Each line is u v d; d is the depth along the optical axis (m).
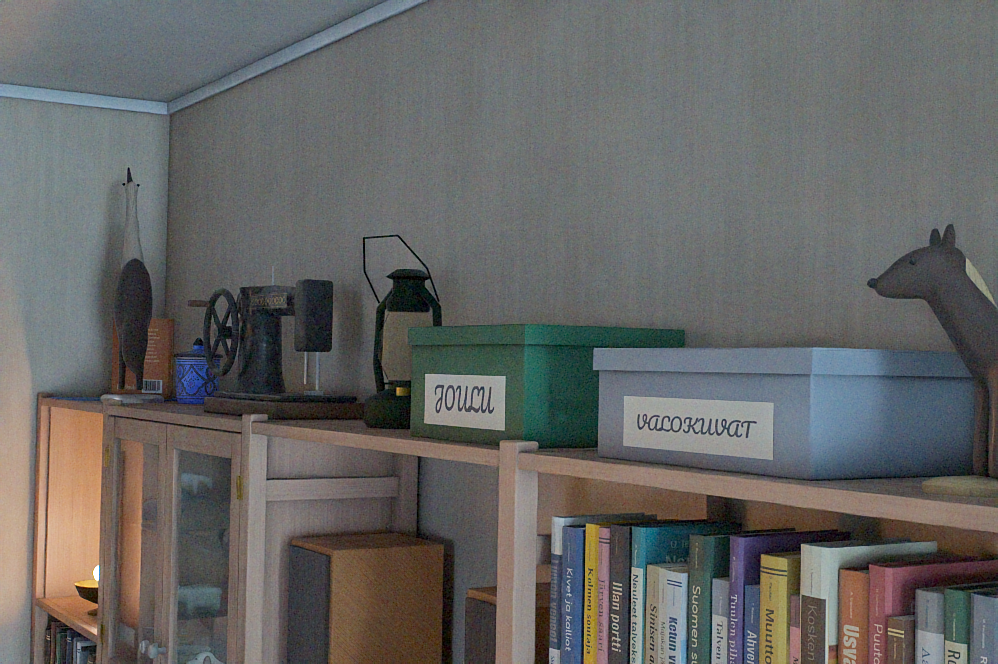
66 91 3.673
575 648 1.598
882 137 1.622
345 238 2.849
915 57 1.584
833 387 1.311
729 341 1.838
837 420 1.313
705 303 1.882
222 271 3.444
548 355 1.744
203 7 2.782
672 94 1.956
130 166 3.769
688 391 1.449
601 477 1.509
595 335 1.777
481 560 2.355
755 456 1.359
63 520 3.598
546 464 1.601
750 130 1.816
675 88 1.951
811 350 1.294
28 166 3.631
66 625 3.525
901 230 1.593
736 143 1.839
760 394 1.356
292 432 2.220
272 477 2.430
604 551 1.554
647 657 1.493
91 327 3.708
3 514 3.585
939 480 1.187
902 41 1.601
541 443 1.736
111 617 3.032
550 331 1.741
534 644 1.662
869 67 1.643
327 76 2.949
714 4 1.885
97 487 3.644
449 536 2.449
